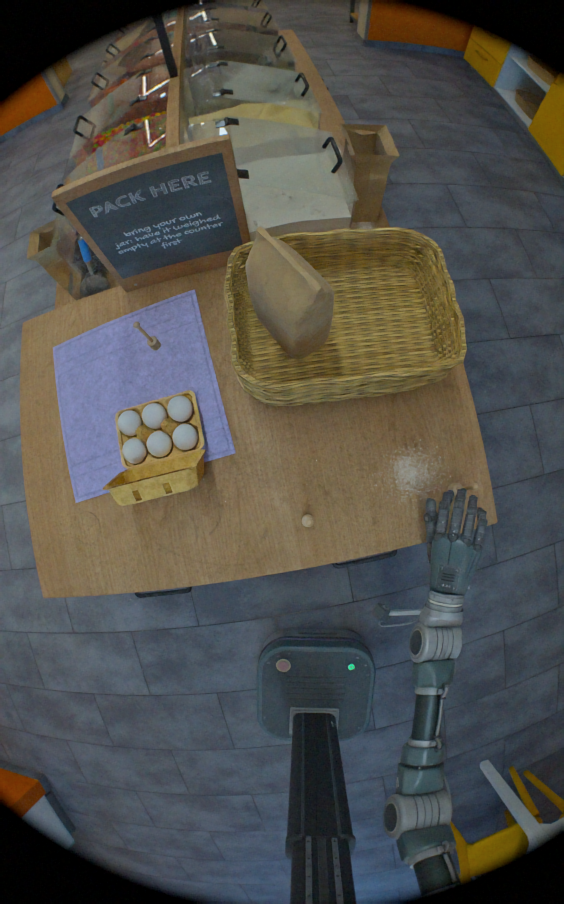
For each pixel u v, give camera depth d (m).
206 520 0.711
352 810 1.382
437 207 1.713
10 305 1.680
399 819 0.424
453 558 0.580
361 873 1.304
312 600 1.515
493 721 1.432
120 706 1.456
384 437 0.725
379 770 1.414
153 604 1.514
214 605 1.514
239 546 0.706
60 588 0.696
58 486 0.719
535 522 1.538
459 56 1.949
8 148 1.877
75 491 0.716
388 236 0.618
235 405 0.734
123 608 1.511
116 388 0.738
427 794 0.465
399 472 0.718
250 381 0.562
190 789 1.400
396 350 0.664
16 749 1.397
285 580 1.525
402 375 0.561
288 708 1.235
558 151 1.562
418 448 0.723
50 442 0.729
